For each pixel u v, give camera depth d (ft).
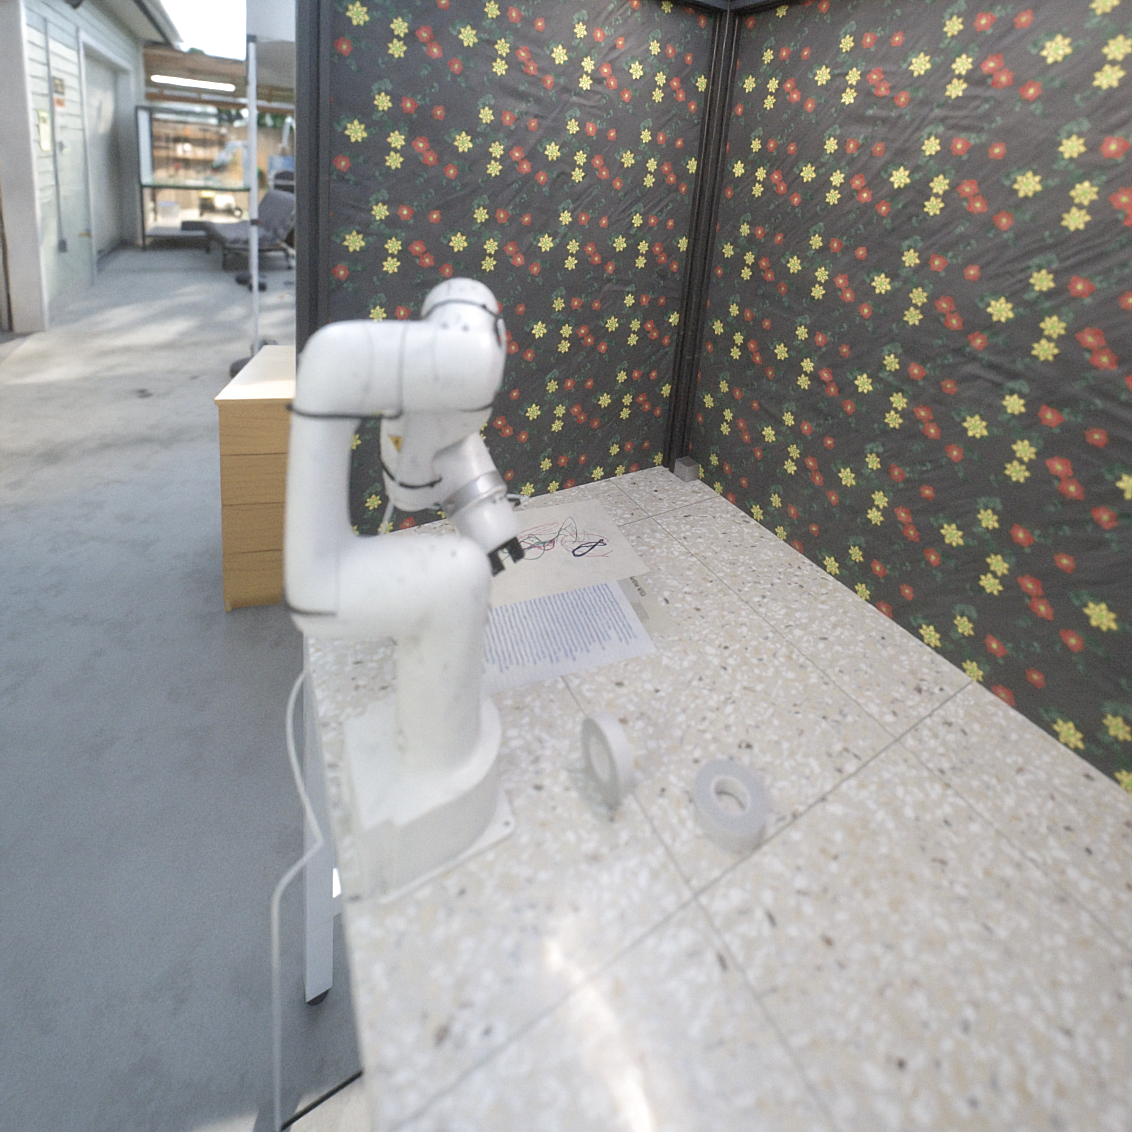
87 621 5.725
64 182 15.500
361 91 2.656
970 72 2.473
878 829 1.879
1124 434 2.061
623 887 1.669
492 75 2.959
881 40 2.811
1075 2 2.161
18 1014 3.161
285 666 5.414
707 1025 1.410
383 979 1.442
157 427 9.647
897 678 2.476
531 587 2.822
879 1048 1.396
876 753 2.135
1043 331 2.264
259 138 39.552
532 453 3.540
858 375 2.945
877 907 1.673
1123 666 2.073
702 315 3.886
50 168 14.413
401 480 2.057
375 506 3.078
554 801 1.881
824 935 1.600
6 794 4.192
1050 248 2.240
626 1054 1.353
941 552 2.608
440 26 2.781
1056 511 2.237
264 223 23.640
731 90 3.638
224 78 33.727
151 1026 3.158
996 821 1.934
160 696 5.022
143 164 25.312
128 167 25.479
